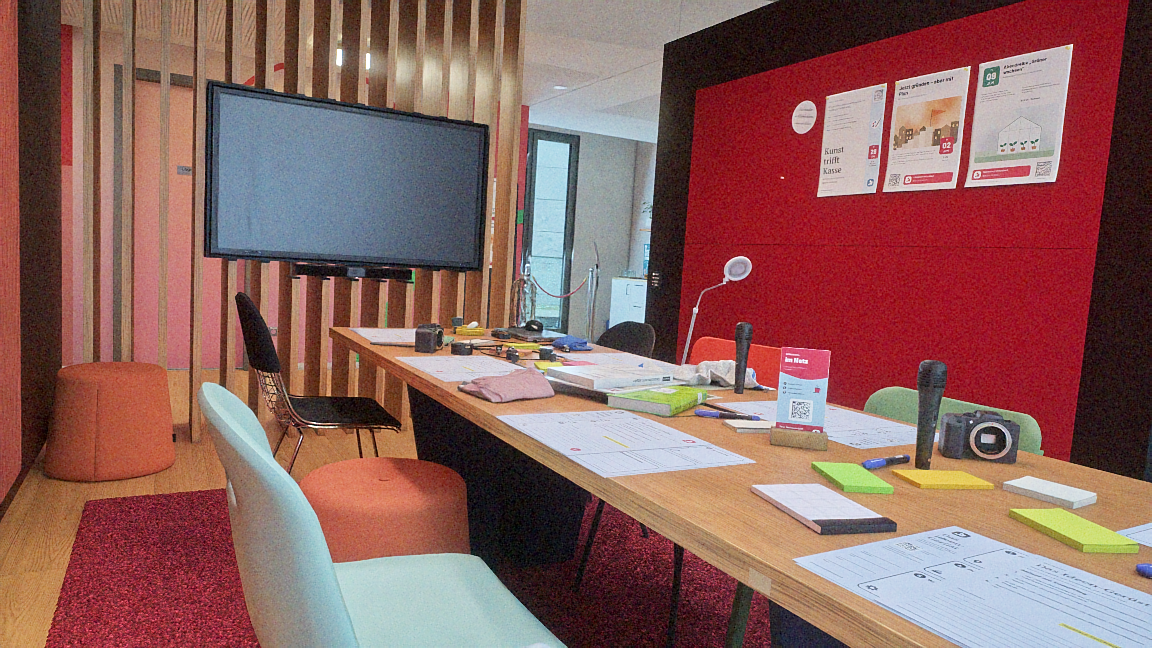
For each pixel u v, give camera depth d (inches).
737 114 140.63
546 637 46.69
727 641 70.21
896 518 38.58
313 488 70.72
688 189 153.83
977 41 99.33
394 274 165.55
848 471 45.91
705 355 98.32
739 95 140.19
